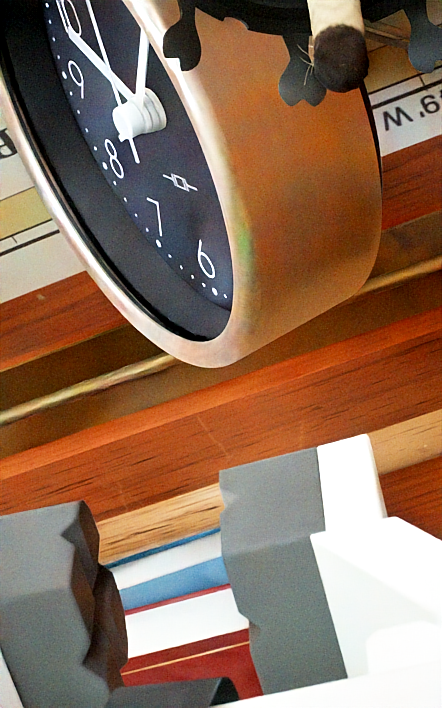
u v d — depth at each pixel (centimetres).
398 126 36.2
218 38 24.5
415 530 14.1
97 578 16.5
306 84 19.9
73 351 41.2
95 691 15.3
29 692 15.3
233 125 24.6
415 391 41.0
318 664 15.2
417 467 46.4
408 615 13.3
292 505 15.0
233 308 26.8
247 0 20.2
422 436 40.5
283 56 24.8
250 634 15.3
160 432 43.8
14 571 15.2
